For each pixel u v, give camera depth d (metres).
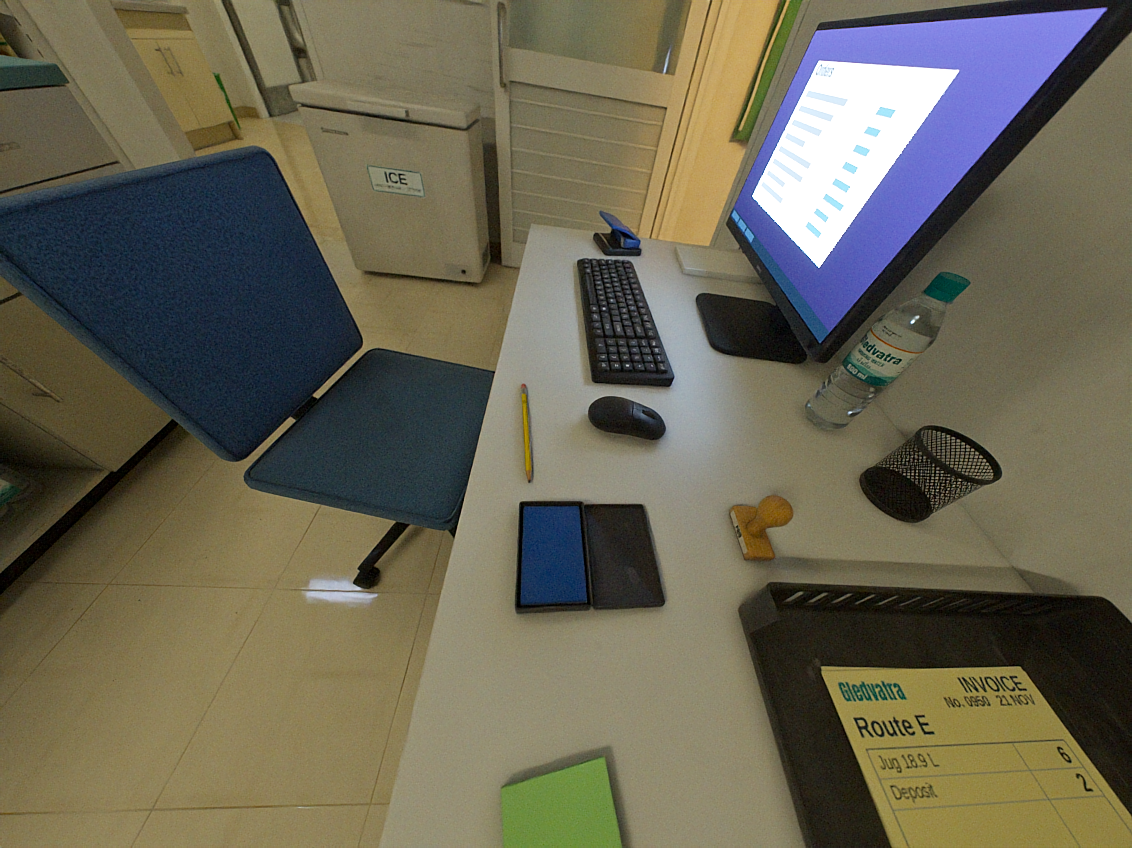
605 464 0.449
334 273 2.070
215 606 0.907
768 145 0.686
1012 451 0.430
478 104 1.763
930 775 0.275
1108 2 0.248
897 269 0.374
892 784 0.269
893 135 0.403
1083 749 0.300
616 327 0.631
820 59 0.568
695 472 0.457
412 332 1.778
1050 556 0.392
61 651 0.816
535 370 0.558
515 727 0.270
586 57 1.633
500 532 0.372
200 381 0.579
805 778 0.267
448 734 0.263
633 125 1.789
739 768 0.269
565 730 0.272
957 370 0.494
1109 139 0.374
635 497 0.421
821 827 0.250
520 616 0.321
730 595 0.356
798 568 0.384
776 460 0.488
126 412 1.042
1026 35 0.292
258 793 0.706
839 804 0.259
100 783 0.693
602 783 0.248
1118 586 0.346
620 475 0.440
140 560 0.957
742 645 0.326
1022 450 0.421
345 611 0.932
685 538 0.392
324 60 1.761
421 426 0.798
